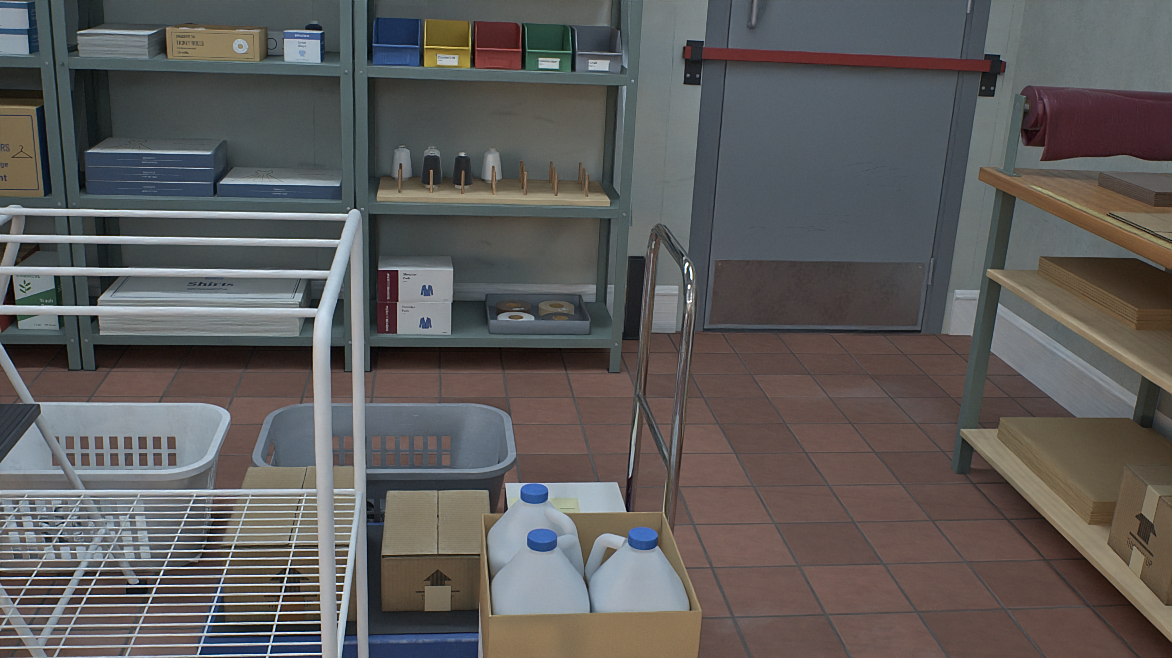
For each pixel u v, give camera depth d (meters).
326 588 1.284
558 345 3.828
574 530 1.840
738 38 4.004
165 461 2.785
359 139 3.531
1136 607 2.377
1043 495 2.826
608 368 3.909
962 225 4.327
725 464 3.241
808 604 2.567
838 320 4.393
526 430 3.397
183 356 3.829
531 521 1.855
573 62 3.644
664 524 1.984
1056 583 2.700
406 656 2.085
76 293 3.581
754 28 3.999
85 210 1.604
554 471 3.146
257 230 4.024
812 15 4.007
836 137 4.160
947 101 4.164
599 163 4.089
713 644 2.402
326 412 1.217
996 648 2.433
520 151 4.043
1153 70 3.332
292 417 2.788
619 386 3.767
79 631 2.326
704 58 3.978
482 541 1.909
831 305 4.370
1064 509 2.758
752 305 4.332
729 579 2.653
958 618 2.539
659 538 2.022
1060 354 3.803
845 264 4.322
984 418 3.657
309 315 1.236
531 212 3.671
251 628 2.080
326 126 3.937
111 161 3.509
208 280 3.847
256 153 3.938
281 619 2.098
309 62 3.490
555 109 4.009
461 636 2.097
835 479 3.183
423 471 2.495
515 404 3.580
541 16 3.902
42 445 2.742
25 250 3.820
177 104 3.855
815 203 4.232
